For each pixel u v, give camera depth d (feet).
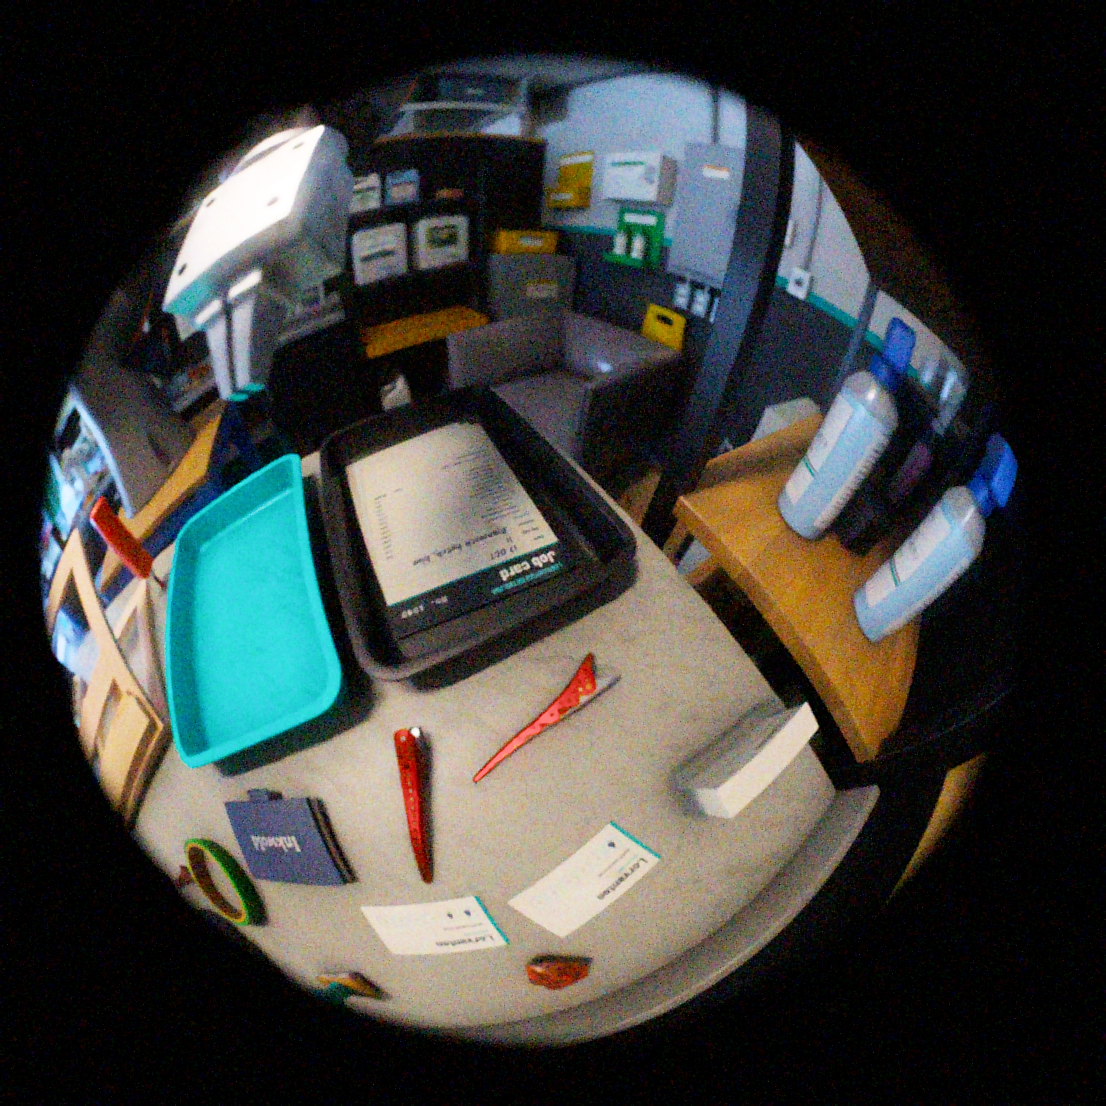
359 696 0.619
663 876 0.399
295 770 0.479
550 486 0.959
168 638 0.460
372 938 0.231
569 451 3.515
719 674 0.689
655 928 0.301
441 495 0.944
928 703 0.319
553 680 0.681
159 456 0.827
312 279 0.258
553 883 0.403
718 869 0.386
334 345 3.303
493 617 0.751
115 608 0.512
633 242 3.160
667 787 0.535
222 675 0.556
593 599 0.802
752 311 0.410
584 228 3.818
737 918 0.255
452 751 0.575
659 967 0.199
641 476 5.469
